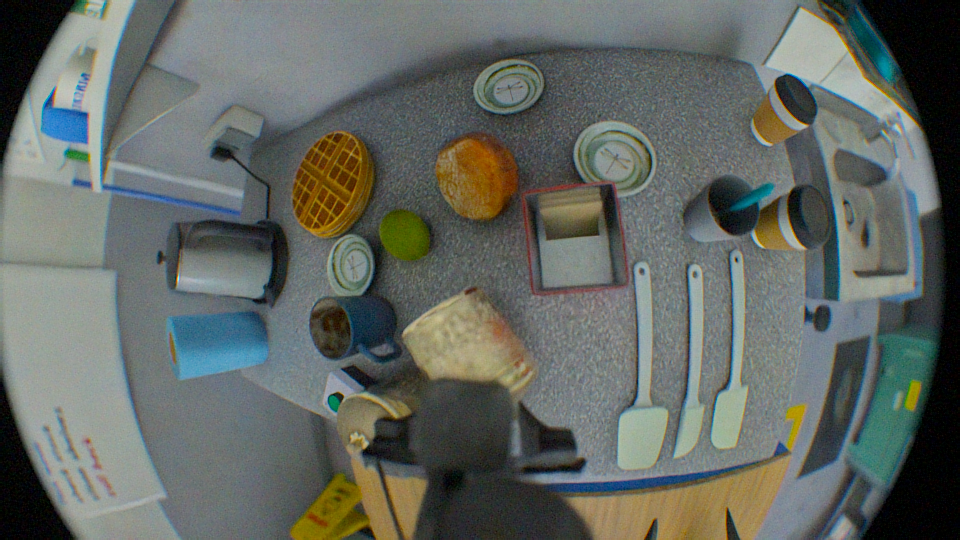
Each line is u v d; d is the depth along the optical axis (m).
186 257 0.302
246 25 0.202
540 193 0.258
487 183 0.276
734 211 0.211
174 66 0.202
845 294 0.172
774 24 0.111
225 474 0.884
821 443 0.501
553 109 0.319
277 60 0.294
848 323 0.534
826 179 0.193
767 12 0.102
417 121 0.389
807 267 0.274
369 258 0.394
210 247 0.342
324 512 1.230
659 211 0.274
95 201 0.414
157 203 0.728
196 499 0.654
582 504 0.328
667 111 0.266
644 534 0.280
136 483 0.374
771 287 0.215
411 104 0.395
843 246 0.177
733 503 0.225
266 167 0.538
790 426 0.659
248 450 1.073
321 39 0.276
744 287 0.231
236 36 0.214
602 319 0.294
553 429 0.183
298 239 0.471
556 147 0.318
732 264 0.233
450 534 0.062
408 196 0.387
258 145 0.549
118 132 0.156
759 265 0.223
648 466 0.244
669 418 0.256
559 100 0.317
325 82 0.377
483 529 0.066
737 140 0.231
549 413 0.309
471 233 0.352
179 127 0.363
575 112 0.309
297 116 0.465
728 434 0.215
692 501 0.260
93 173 0.129
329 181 0.400
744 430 0.211
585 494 0.336
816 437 0.537
